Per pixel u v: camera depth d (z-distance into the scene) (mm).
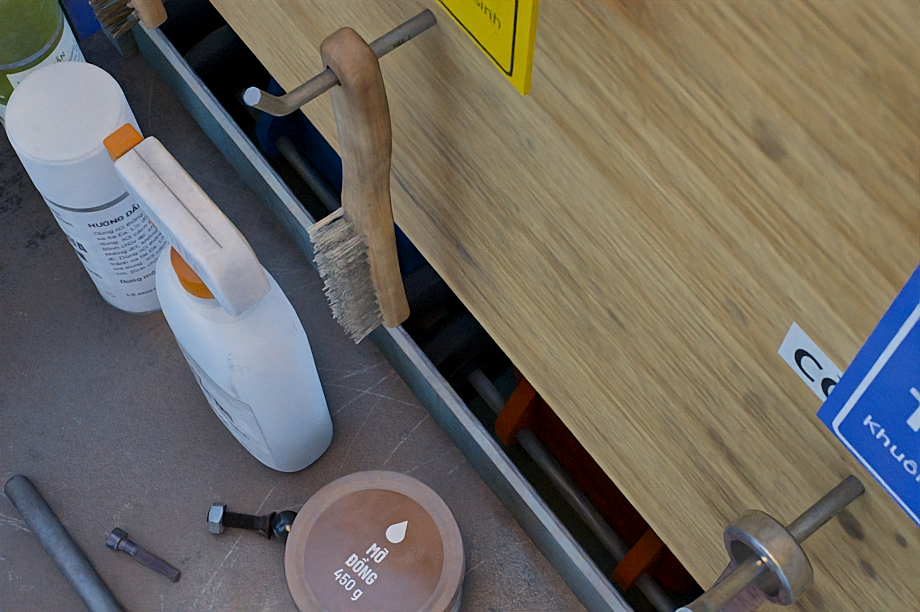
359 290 576
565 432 1612
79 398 888
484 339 1631
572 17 373
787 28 291
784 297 366
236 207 941
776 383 403
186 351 766
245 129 1961
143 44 962
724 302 400
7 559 847
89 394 889
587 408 580
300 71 647
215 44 1781
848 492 393
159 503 860
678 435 503
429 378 827
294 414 779
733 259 378
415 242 656
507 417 1636
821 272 341
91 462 871
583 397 575
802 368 381
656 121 368
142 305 897
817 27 282
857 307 336
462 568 762
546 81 413
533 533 830
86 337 904
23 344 903
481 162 507
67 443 876
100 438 877
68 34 844
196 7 1811
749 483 471
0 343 903
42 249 930
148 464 870
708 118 343
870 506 399
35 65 824
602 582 778
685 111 351
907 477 281
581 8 366
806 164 317
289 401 760
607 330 500
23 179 951
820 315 355
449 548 766
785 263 354
